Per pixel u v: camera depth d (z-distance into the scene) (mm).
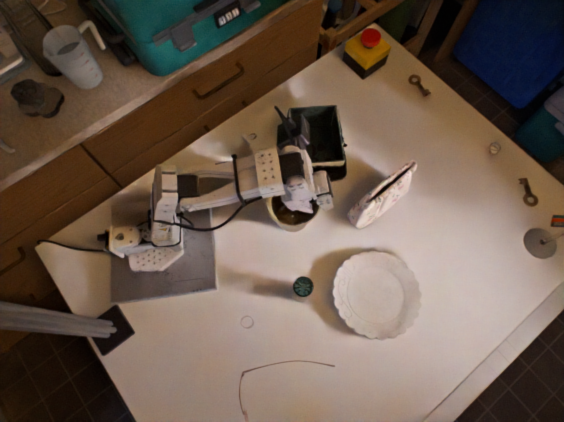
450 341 646
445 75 1926
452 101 812
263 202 737
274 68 1157
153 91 897
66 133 848
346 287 663
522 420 1392
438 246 703
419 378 626
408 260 694
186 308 669
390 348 643
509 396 1420
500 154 767
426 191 741
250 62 1057
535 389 1427
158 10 744
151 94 900
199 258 681
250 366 635
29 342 1503
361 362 636
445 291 674
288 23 1034
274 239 711
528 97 1725
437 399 615
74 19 963
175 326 659
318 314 663
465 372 629
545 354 1469
